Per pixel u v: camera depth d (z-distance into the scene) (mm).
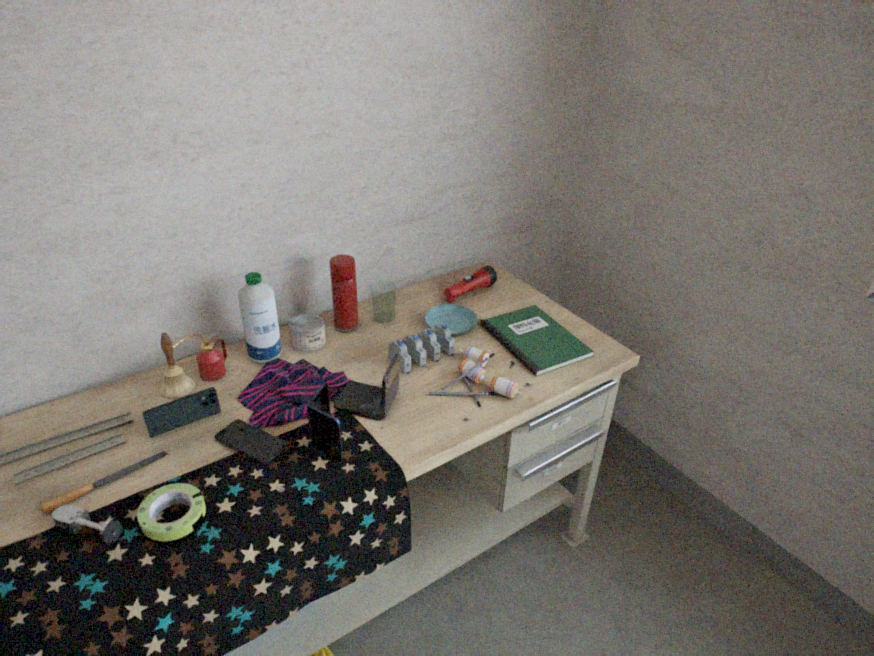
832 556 1822
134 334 1533
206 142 1419
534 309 1833
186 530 1142
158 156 1372
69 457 1316
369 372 1591
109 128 1288
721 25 1625
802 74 1498
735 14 1586
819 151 1521
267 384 1536
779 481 1901
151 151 1359
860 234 1500
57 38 1163
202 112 1383
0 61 1127
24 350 1395
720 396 1991
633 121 1948
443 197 1904
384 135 1683
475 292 1934
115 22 1206
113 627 1023
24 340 1385
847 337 1601
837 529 1783
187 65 1319
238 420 1417
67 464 1299
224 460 1321
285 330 1736
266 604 1198
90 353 1489
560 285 2458
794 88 1523
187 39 1295
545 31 1831
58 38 1164
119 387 1513
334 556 1255
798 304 1685
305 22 1421
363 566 1328
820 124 1499
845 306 1582
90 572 1087
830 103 1466
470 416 1463
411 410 1475
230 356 1630
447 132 1799
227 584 1125
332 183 1659
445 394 1518
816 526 1838
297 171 1584
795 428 1803
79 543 1136
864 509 1697
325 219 1699
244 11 1334
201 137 1407
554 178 2151
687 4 1683
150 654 1062
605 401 1752
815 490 1807
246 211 1555
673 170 1884
